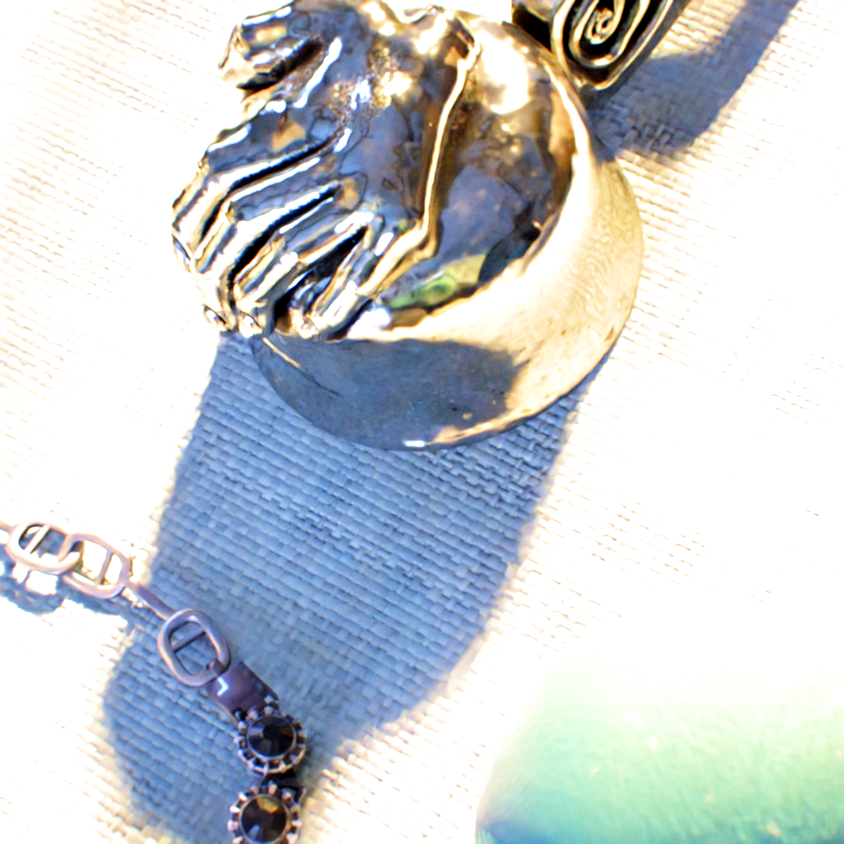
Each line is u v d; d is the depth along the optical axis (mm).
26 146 254
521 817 89
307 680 219
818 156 230
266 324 212
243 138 211
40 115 256
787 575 212
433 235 209
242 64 216
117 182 249
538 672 214
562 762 89
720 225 229
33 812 220
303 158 207
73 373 240
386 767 213
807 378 220
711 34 239
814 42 236
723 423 220
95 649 226
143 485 232
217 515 229
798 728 86
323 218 205
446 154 211
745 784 86
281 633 222
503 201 210
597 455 222
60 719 223
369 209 203
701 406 221
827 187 228
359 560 223
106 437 236
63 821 219
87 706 223
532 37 221
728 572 213
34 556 232
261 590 224
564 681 92
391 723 215
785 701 87
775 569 212
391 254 204
